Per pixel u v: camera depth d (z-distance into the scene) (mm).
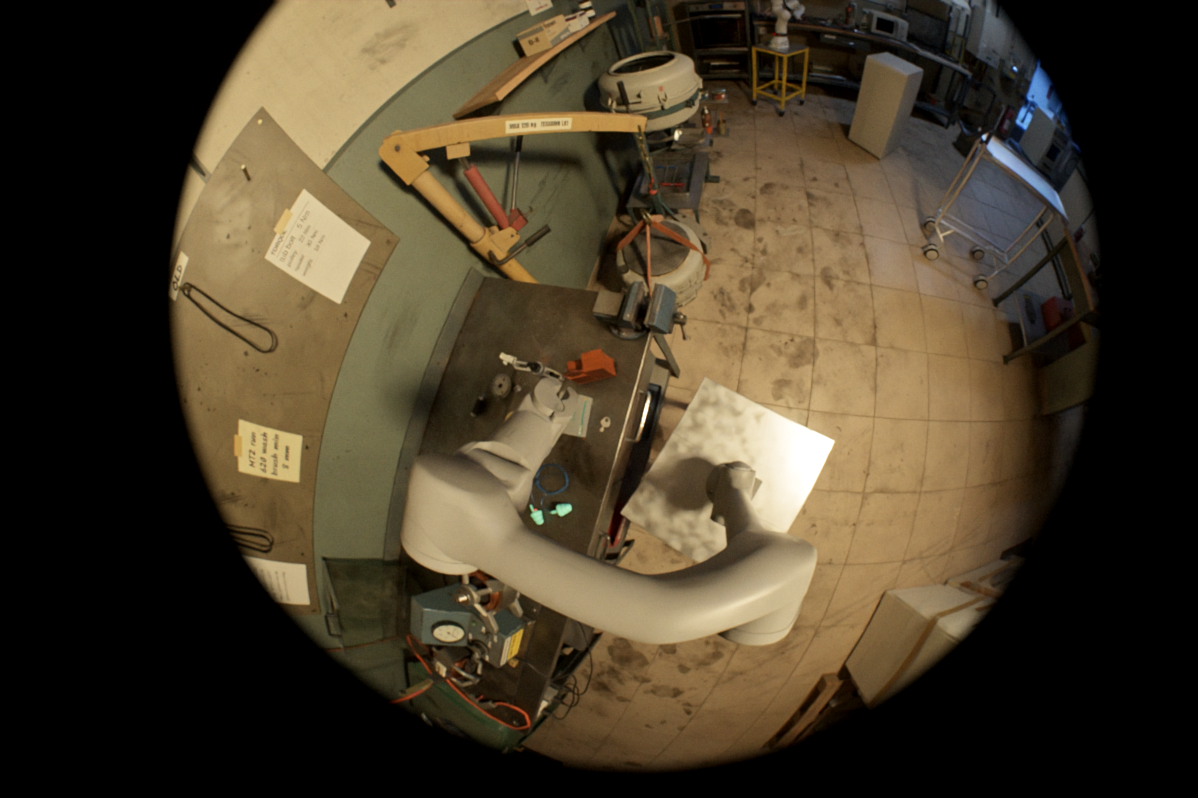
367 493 516
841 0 1487
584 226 1663
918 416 984
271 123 189
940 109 1627
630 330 703
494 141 915
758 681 515
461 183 828
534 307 845
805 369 1314
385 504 570
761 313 1517
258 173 203
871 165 1766
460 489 123
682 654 736
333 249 450
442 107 663
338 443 460
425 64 540
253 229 225
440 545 102
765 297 1551
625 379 674
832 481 1020
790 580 97
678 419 1384
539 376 735
